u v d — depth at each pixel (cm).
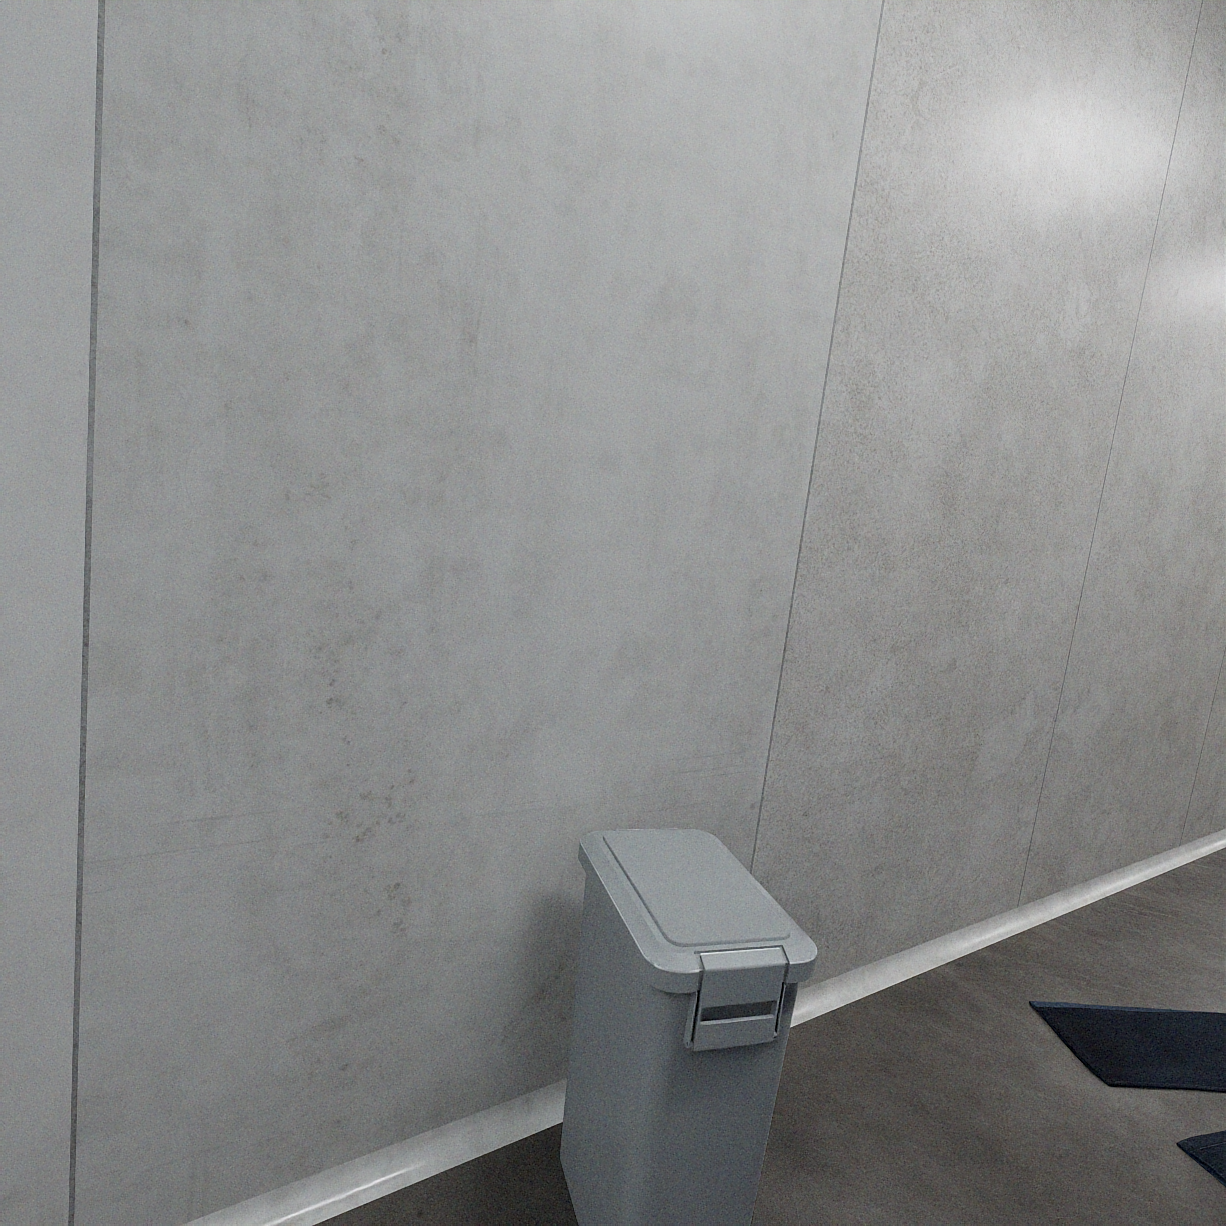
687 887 117.0
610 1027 116.2
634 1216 106.8
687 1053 103.1
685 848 129.9
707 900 113.9
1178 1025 198.9
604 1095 117.3
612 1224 111.3
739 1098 107.2
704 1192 108.6
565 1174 134.6
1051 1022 193.8
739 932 106.4
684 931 105.0
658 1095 103.4
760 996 102.8
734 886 119.0
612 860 123.7
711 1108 106.1
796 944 106.1
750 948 104.1
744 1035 103.1
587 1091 125.2
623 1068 110.2
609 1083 115.4
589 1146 122.9
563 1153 136.3
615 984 115.1
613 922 112.9
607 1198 113.8
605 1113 116.5
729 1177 109.4
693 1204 108.4
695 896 114.6
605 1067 117.5
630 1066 107.6
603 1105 117.5
